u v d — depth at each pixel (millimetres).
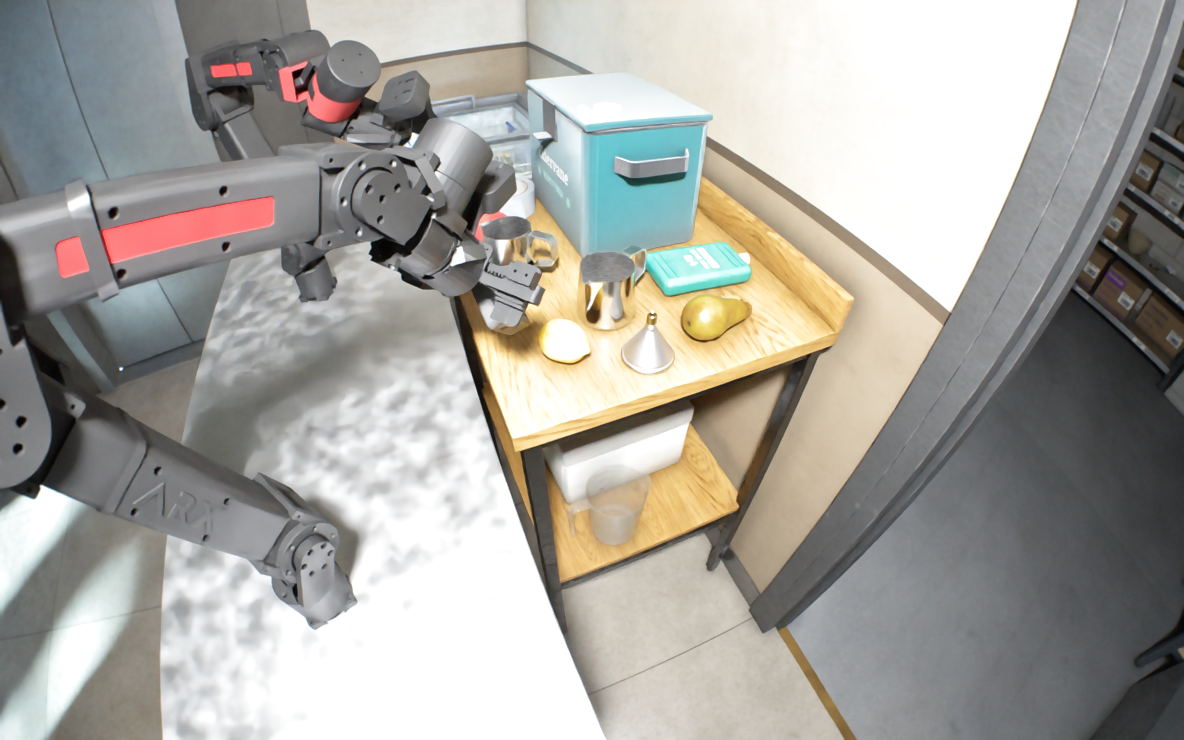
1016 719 951
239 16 1153
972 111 417
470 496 514
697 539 1423
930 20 413
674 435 1063
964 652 1123
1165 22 195
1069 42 278
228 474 293
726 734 1034
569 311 713
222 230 213
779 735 1023
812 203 707
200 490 247
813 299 723
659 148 700
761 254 809
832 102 599
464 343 1182
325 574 362
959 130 442
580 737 353
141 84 1180
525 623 423
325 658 380
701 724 1054
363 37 1411
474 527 489
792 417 911
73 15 861
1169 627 1013
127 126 1242
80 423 167
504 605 434
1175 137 1463
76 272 148
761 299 747
